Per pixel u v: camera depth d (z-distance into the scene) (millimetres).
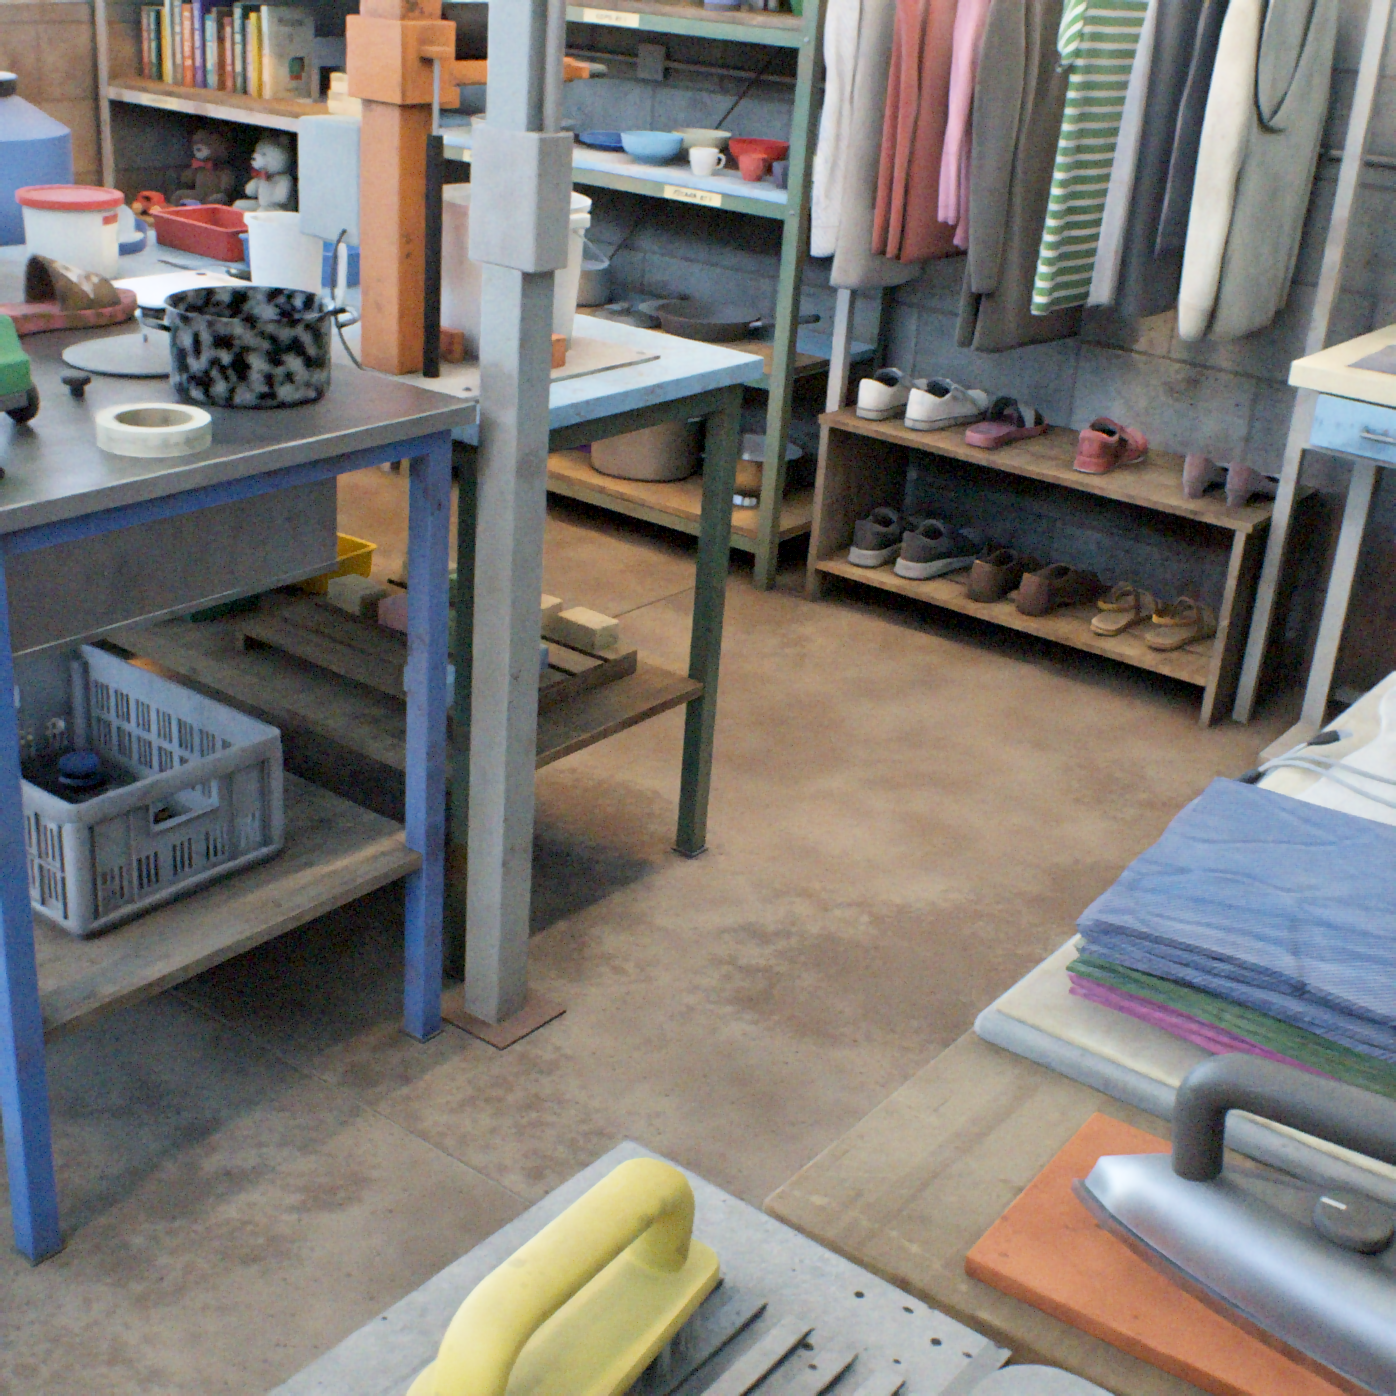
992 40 3275
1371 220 3492
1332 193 3523
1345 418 3050
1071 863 2995
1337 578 3386
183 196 5215
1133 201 3303
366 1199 2103
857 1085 2379
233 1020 2415
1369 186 3477
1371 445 3036
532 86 1979
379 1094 2289
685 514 4188
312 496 2034
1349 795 1343
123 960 2016
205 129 5173
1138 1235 870
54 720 2512
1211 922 1011
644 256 4576
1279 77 3180
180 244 3085
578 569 4150
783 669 3683
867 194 3670
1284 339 3657
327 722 2581
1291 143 3310
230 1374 1838
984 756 3362
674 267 4529
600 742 3301
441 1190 2127
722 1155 2225
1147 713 3604
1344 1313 793
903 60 3410
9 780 1756
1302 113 3332
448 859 2861
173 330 1995
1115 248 3271
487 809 2329
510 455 2137
